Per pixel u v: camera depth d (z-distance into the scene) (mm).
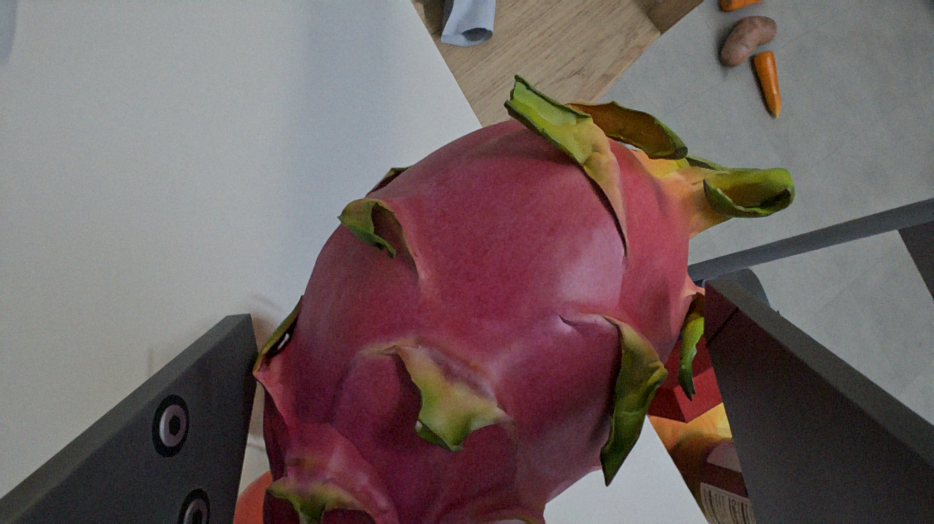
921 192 1523
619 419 91
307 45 307
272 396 91
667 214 106
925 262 590
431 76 327
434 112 325
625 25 728
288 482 81
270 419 92
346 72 312
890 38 1562
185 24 289
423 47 328
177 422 76
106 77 275
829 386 61
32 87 265
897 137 1521
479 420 79
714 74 1354
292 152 298
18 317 252
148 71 281
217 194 284
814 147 1424
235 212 286
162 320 269
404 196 99
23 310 253
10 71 263
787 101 1415
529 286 86
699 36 1354
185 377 79
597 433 92
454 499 82
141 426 69
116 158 272
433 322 84
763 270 1325
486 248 88
